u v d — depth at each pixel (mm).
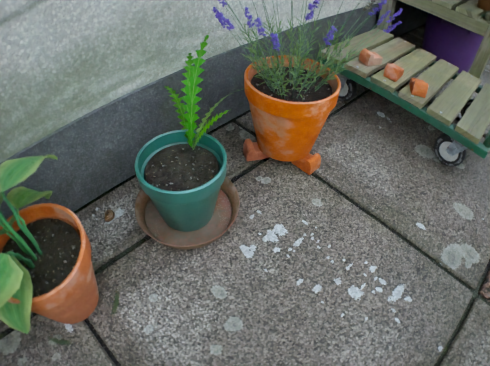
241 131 955
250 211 771
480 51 994
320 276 663
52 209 543
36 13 454
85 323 574
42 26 474
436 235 730
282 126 736
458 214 773
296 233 734
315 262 685
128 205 769
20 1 427
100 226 725
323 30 1052
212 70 822
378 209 782
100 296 613
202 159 683
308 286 648
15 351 515
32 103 538
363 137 959
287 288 645
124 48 621
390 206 789
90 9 519
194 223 694
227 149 904
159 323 586
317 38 1055
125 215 749
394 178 853
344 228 744
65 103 592
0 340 526
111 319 583
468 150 947
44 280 467
